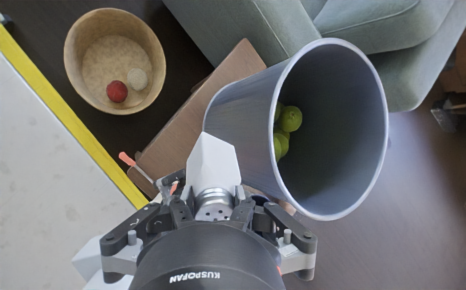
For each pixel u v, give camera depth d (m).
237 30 0.707
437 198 2.142
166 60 1.089
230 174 0.246
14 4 0.853
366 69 0.409
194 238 0.098
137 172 0.559
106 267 0.141
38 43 0.892
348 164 0.487
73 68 0.850
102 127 1.003
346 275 1.712
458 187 2.288
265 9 0.618
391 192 1.854
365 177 0.442
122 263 0.139
